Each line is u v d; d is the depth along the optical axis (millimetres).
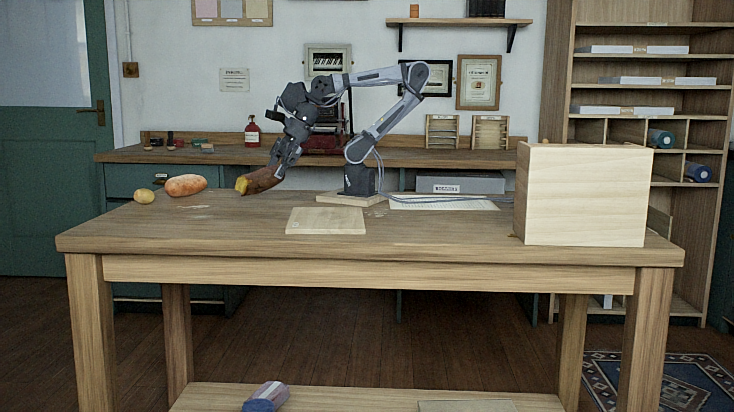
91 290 1395
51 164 3644
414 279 1389
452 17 3359
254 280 1408
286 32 3418
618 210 1293
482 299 3494
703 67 3133
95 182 3659
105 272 1422
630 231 1301
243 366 2643
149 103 3535
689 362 2716
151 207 1666
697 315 3097
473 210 1673
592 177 1282
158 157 2985
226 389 1992
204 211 1623
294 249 1336
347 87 1713
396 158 2958
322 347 2840
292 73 3462
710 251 3028
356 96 3471
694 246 3189
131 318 3159
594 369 2640
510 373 2606
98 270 1399
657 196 3469
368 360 2713
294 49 3434
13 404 2314
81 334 1419
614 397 2406
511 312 3300
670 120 3083
